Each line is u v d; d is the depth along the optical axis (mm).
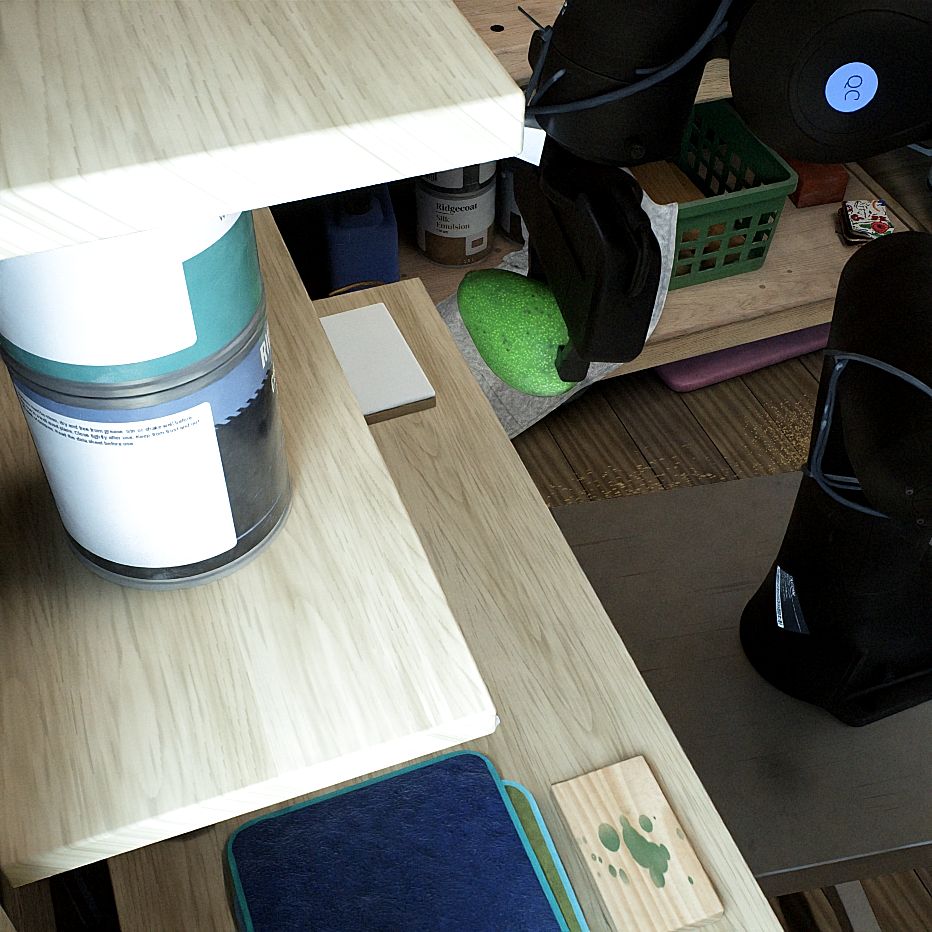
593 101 663
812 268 2333
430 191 2216
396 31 327
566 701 911
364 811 840
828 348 952
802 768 1050
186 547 533
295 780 492
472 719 508
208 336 465
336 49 320
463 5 1695
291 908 792
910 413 806
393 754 505
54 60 315
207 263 445
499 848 821
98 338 444
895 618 1035
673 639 1140
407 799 846
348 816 837
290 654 528
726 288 2290
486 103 304
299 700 512
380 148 301
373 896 798
